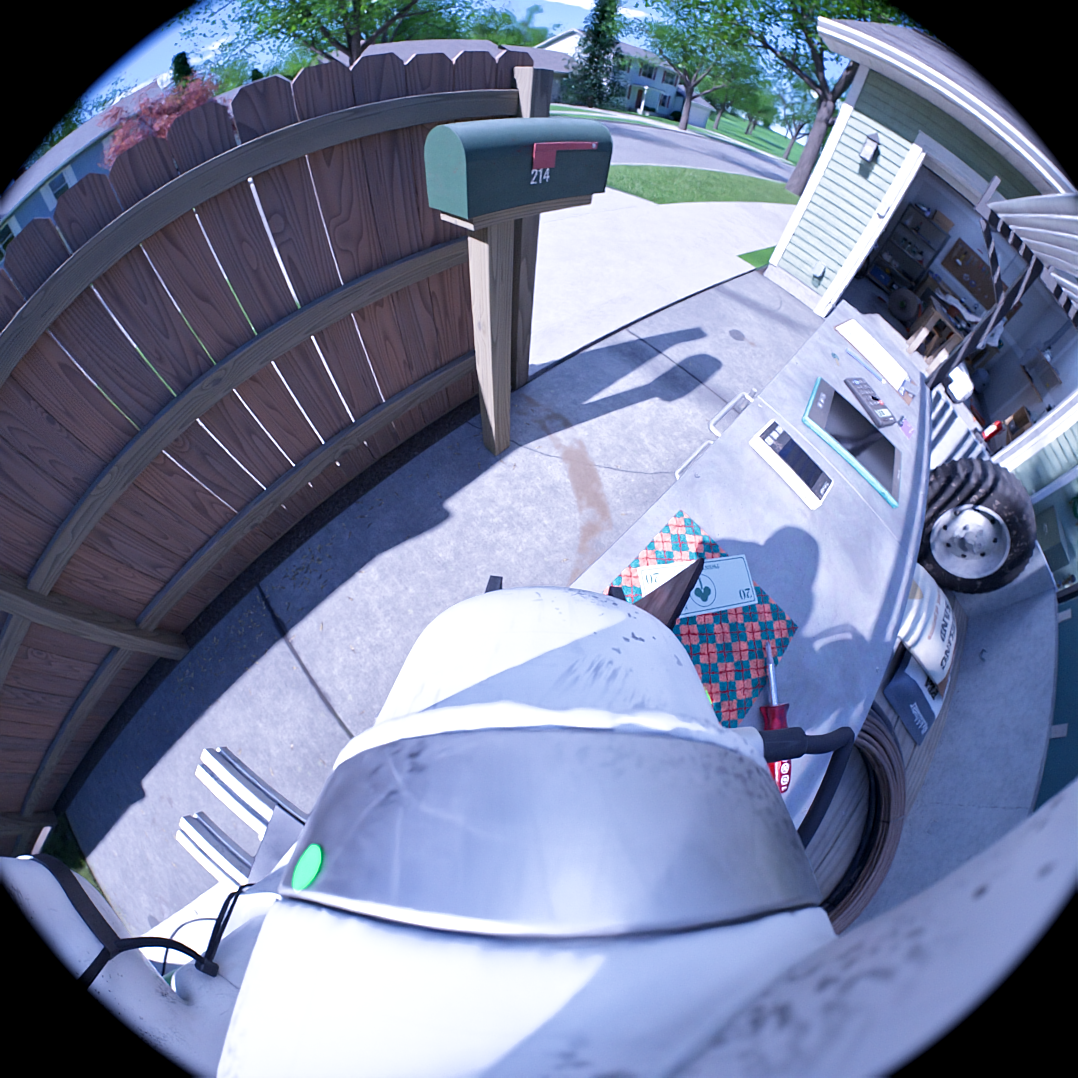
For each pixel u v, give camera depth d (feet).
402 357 4.039
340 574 4.473
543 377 6.061
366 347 3.533
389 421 4.549
